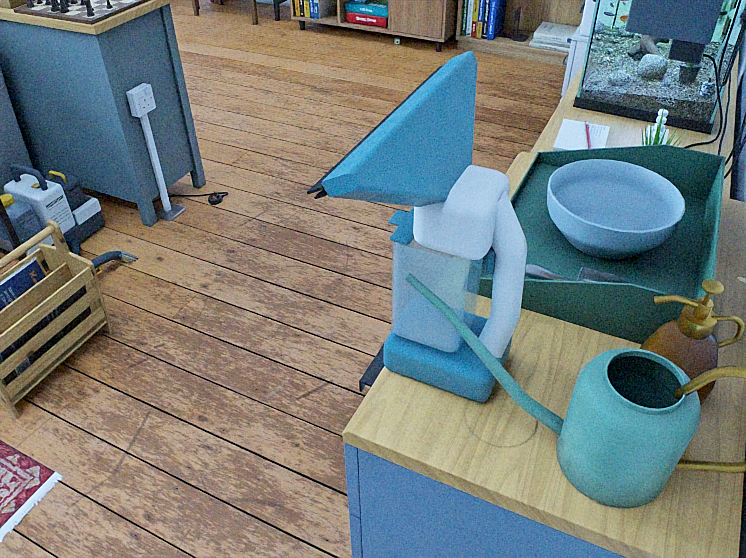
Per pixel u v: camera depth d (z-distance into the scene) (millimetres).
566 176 932
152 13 2050
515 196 979
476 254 573
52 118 2223
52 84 2107
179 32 4012
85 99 2075
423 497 677
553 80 3338
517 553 660
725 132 1391
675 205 865
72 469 1540
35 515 1443
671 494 601
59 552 1373
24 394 1656
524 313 801
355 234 2283
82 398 1713
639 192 929
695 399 541
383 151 488
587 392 554
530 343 760
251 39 3879
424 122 542
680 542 563
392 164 495
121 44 1972
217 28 4054
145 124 2151
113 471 1536
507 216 568
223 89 3295
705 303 606
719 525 574
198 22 4159
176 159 2373
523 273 608
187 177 2607
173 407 1688
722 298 817
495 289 622
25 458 1556
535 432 660
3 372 1555
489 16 3514
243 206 2433
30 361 1668
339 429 1628
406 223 628
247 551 1378
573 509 592
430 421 674
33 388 1741
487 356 617
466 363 670
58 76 2068
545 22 3595
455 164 574
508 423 670
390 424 671
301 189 2522
